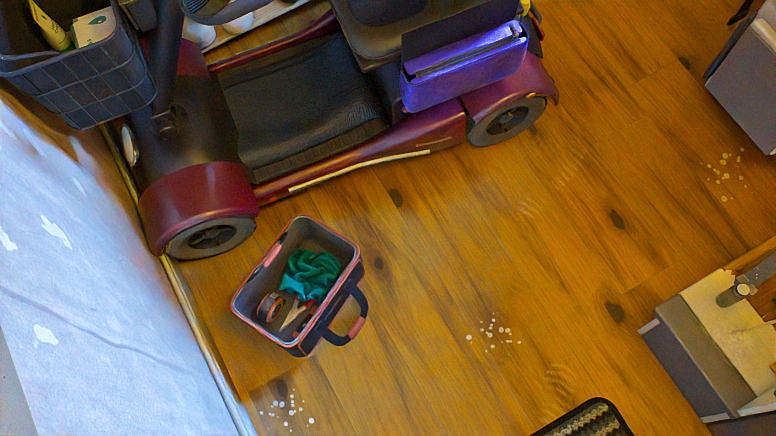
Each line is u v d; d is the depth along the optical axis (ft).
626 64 6.311
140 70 4.043
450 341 5.438
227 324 5.573
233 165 5.357
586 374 5.295
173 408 3.750
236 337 5.530
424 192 5.928
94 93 3.985
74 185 4.186
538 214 5.803
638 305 5.476
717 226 5.691
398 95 5.220
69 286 3.186
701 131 6.022
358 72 5.634
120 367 3.277
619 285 5.543
